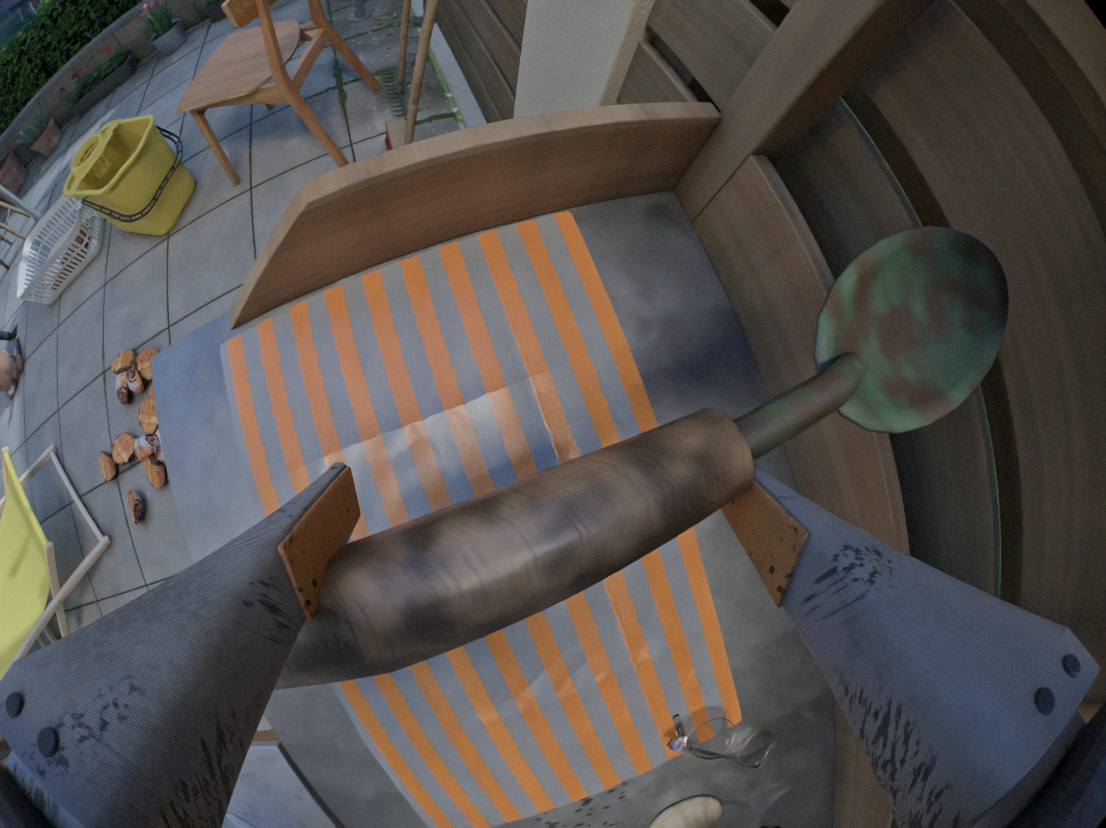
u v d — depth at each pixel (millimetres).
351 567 75
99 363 1010
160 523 1006
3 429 852
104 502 968
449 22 1021
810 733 323
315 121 954
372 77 1171
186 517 277
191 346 292
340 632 69
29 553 644
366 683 282
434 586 72
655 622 315
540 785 288
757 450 84
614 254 344
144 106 1108
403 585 72
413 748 279
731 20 240
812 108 194
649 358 338
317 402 302
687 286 349
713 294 352
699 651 317
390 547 77
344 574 74
